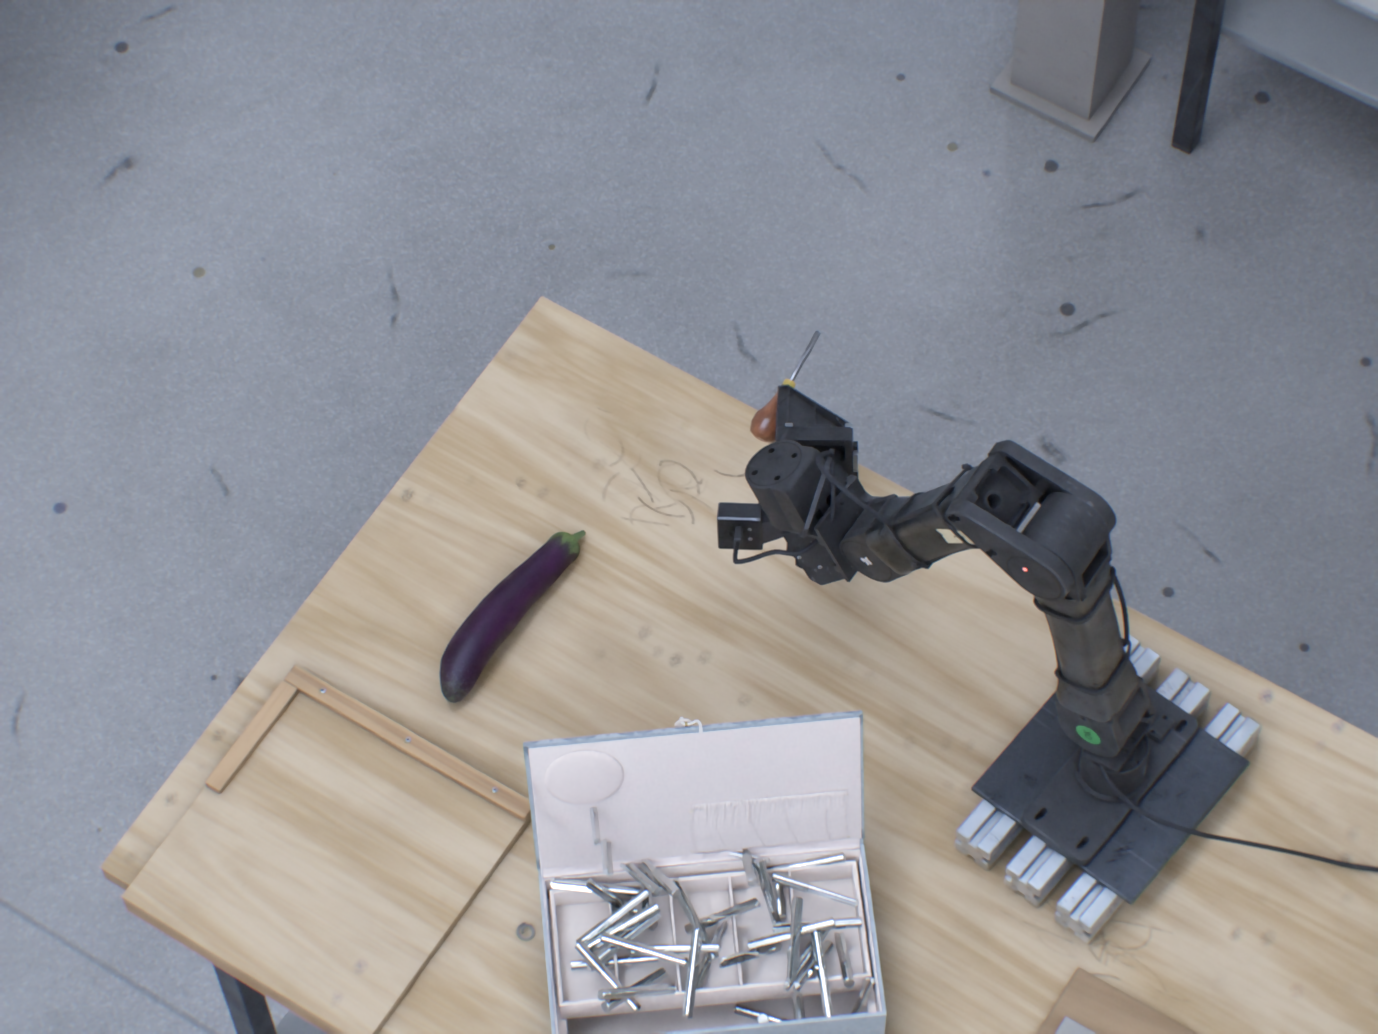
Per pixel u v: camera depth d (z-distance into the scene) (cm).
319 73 493.0
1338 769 344.9
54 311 474.8
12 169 486.2
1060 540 306.9
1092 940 336.8
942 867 340.7
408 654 353.0
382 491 460.3
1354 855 340.5
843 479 339.9
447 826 342.5
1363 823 342.1
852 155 484.5
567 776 321.0
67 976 428.4
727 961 326.1
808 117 487.7
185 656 449.2
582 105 489.4
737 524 336.4
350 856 341.2
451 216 480.9
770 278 475.0
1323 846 341.0
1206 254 475.6
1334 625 448.2
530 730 348.7
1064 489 309.2
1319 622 448.4
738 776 324.0
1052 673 350.6
